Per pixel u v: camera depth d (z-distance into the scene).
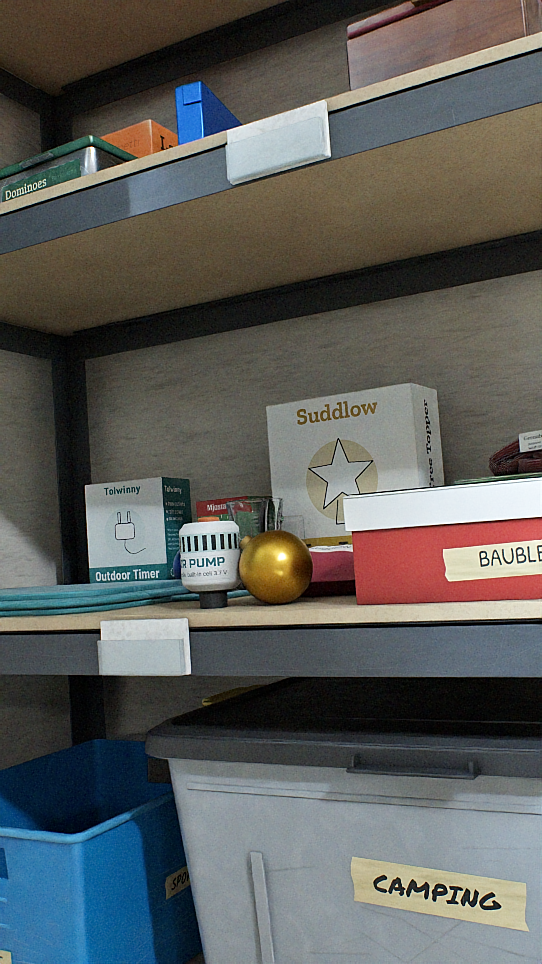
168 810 0.967
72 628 0.828
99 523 1.221
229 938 0.786
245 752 0.750
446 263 1.115
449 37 0.716
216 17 1.237
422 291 1.129
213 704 0.909
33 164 0.891
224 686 1.295
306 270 1.140
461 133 0.778
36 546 1.360
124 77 1.359
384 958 0.719
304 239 1.024
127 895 0.905
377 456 1.031
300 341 1.256
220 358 1.316
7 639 0.862
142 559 1.191
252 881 0.772
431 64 0.724
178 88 0.817
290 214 0.943
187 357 1.343
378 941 0.721
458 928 0.689
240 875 0.777
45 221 0.857
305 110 0.725
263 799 0.763
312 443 1.076
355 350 1.217
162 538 1.180
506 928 0.672
